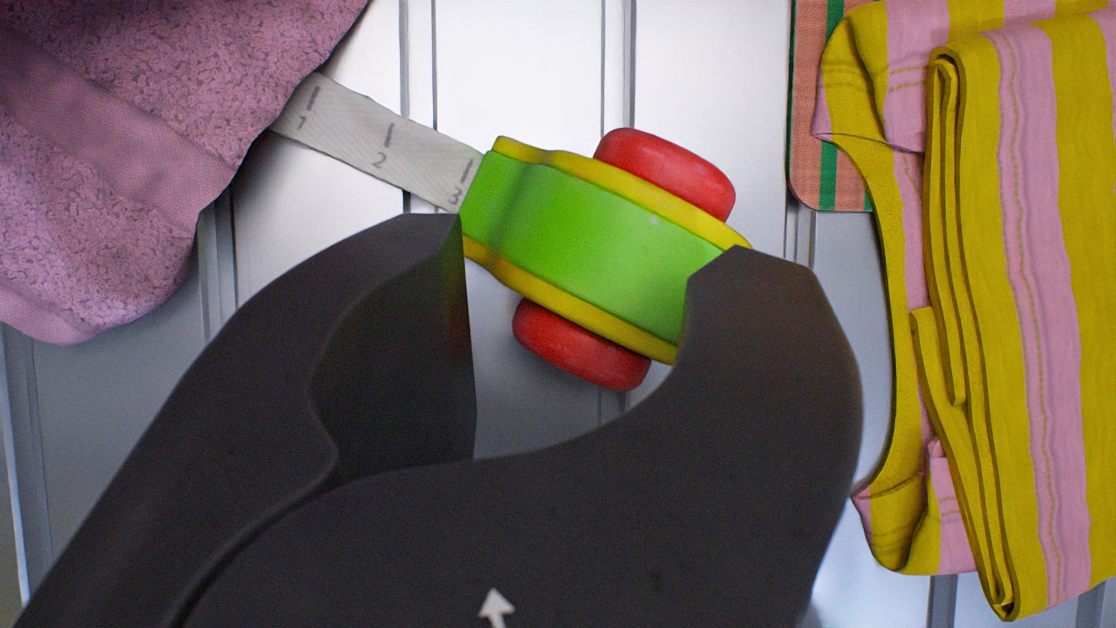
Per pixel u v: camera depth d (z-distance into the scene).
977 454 0.229
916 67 0.210
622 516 0.071
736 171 0.224
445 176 0.211
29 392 0.222
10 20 0.183
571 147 0.218
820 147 0.223
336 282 0.108
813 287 0.119
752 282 0.117
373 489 0.073
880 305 0.235
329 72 0.208
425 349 0.126
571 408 0.228
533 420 0.227
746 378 0.089
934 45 0.208
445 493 0.073
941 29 0.207
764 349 0.096
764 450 0.078
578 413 0.229
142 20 0.182
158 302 0.194
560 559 0.067
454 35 0.210
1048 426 0.228
